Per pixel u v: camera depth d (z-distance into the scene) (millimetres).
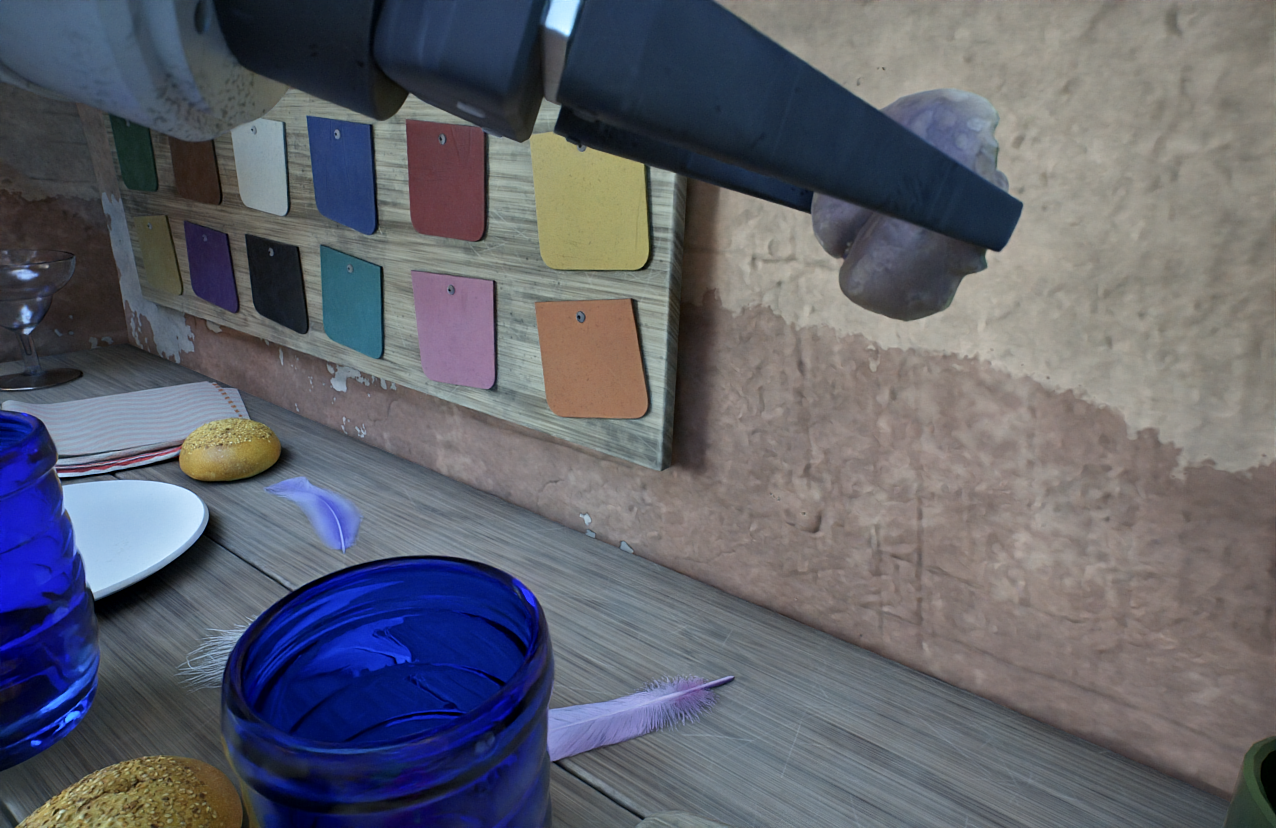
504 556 479
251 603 420
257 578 443
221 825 264
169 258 750
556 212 436
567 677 374
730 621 424
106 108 145
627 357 435
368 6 134
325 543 484
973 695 373
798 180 143
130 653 377
